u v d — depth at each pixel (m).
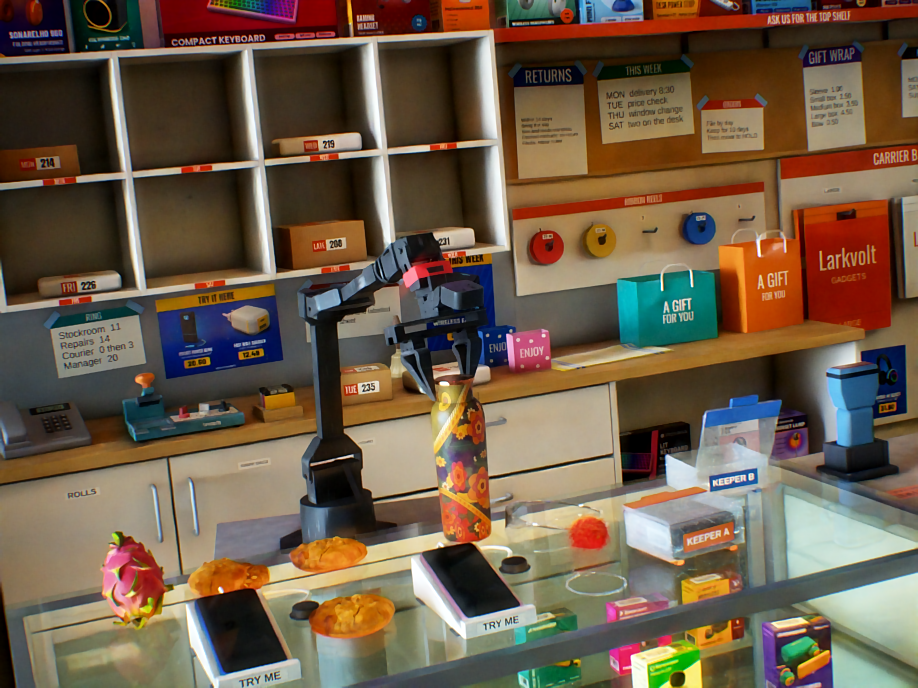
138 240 2.887
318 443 2.150
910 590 1.844
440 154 3.412
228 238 3.230
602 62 3.555
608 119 3.581
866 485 2.006
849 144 3.886
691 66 3.659
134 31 2.920
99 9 2.892
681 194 3.680
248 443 2.910
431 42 3.201
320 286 3.330
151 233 3.160
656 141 3.645
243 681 1.364
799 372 3.746
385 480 3.038
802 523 2.067
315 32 3.091
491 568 1.567
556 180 3.557
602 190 3.612
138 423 2.891
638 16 3.368
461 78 3.335
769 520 2.105
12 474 2.712
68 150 2.859
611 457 3.258
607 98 3.573
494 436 3.130
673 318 3.488
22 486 2.737
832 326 3.559
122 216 3.018
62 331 3.106
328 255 3.083
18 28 2.822
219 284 2.964
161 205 3.161
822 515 2.015
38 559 2.765
